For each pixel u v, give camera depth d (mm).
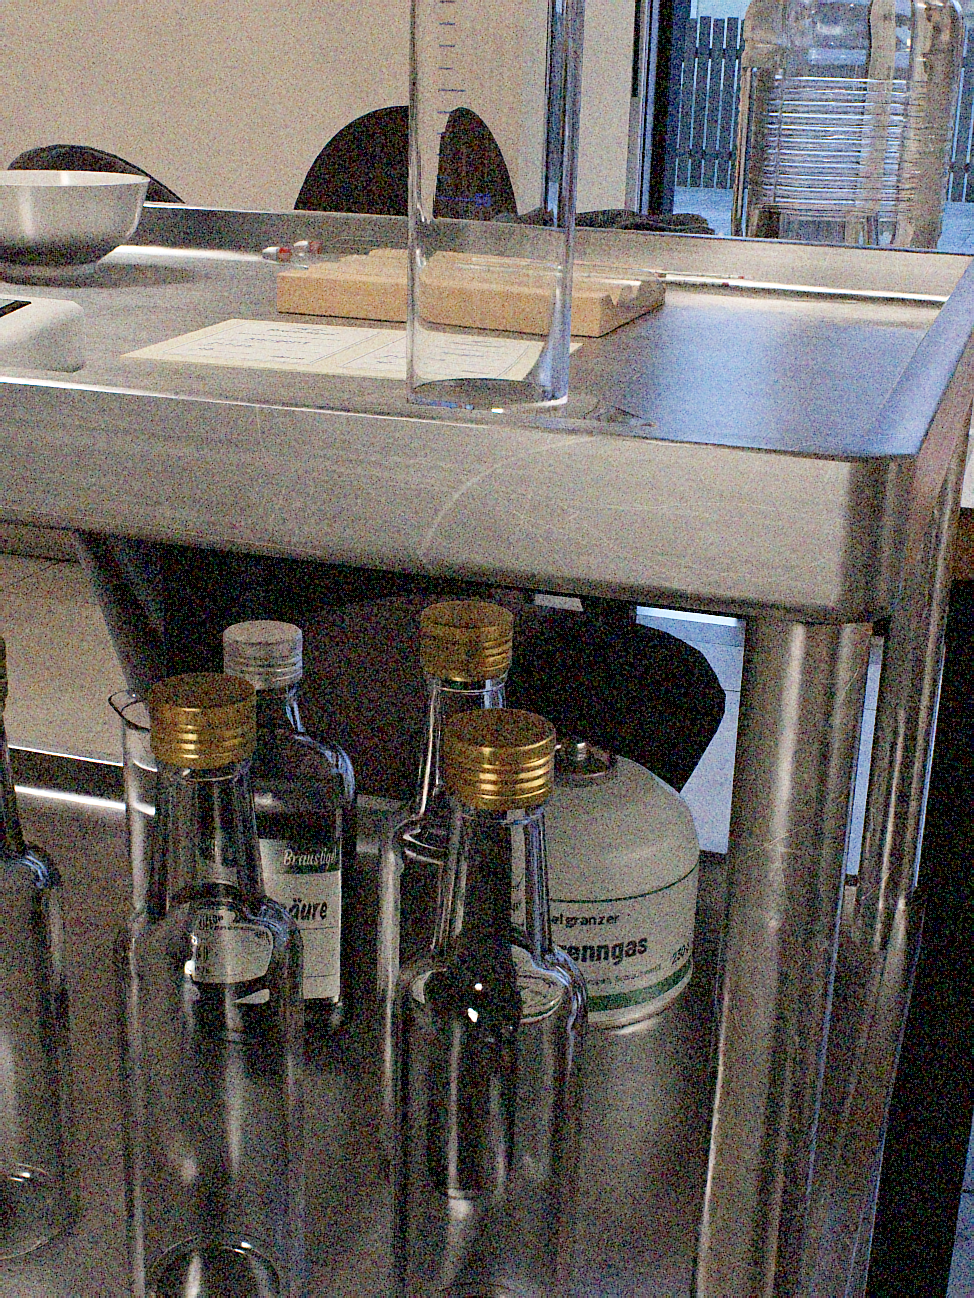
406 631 1434
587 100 2777
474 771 451
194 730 467
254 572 991
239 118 2931
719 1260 383
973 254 684
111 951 745
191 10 2901
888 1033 659
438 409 345
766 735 343
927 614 714
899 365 554
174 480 360
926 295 693
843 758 344
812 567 323
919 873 888
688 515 327
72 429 364
